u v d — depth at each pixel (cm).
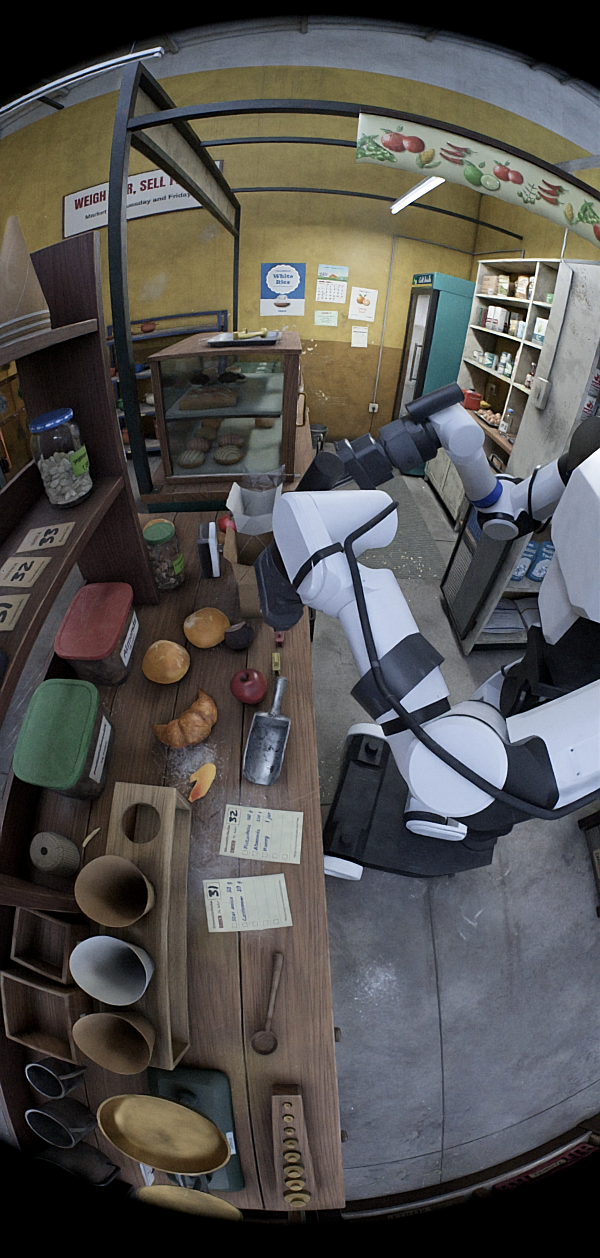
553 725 23.6
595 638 35.6
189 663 74.3
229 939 42.2
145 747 63.1
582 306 71.2
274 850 53.0
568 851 118.1
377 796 122.4
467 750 24.0
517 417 198.3
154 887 38.4
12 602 38.4
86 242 28.3
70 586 208.5
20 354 25.7
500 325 184.7
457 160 35.9
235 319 246.6
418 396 268.5
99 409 50.9
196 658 77.6
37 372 42.9
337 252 220.6
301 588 35.0
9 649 33.9
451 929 101.4
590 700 22.7
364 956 95.8
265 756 64.0
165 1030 24.2
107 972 27.6
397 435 54.3
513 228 144.9
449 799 24.1
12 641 34.6
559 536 43.5
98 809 53.8
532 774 22.2
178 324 263.3
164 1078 21.1
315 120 104.9
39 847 41.4
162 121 24.0
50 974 27.9
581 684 41.2
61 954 33.9
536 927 97.0
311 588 33.4
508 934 97.0
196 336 120.6
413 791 25.8
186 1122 12.1
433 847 110.7
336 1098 22.3
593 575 32.5
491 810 23.3
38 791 53.3
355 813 117.3
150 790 47.7
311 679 76.0
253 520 84.1
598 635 35.0
